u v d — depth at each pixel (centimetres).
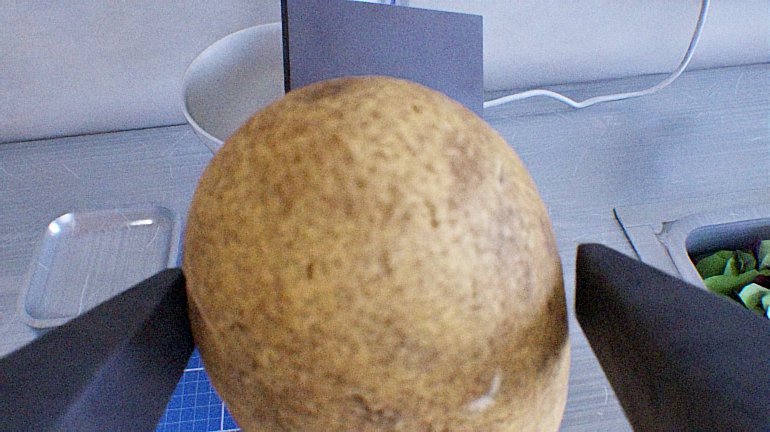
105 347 8.3
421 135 8.0
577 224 56.1
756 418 6.1
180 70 59.7
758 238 55.3
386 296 7.7
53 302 50.4
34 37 54.6
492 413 9.0
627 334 8.5
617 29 64.8
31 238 54.7
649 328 8.0
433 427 8.7
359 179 7.7
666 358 7.4
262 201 7.9
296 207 7.7
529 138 63.3
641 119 65.3
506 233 8.3
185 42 57.5
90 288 51.3
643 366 8.0
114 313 9.3
